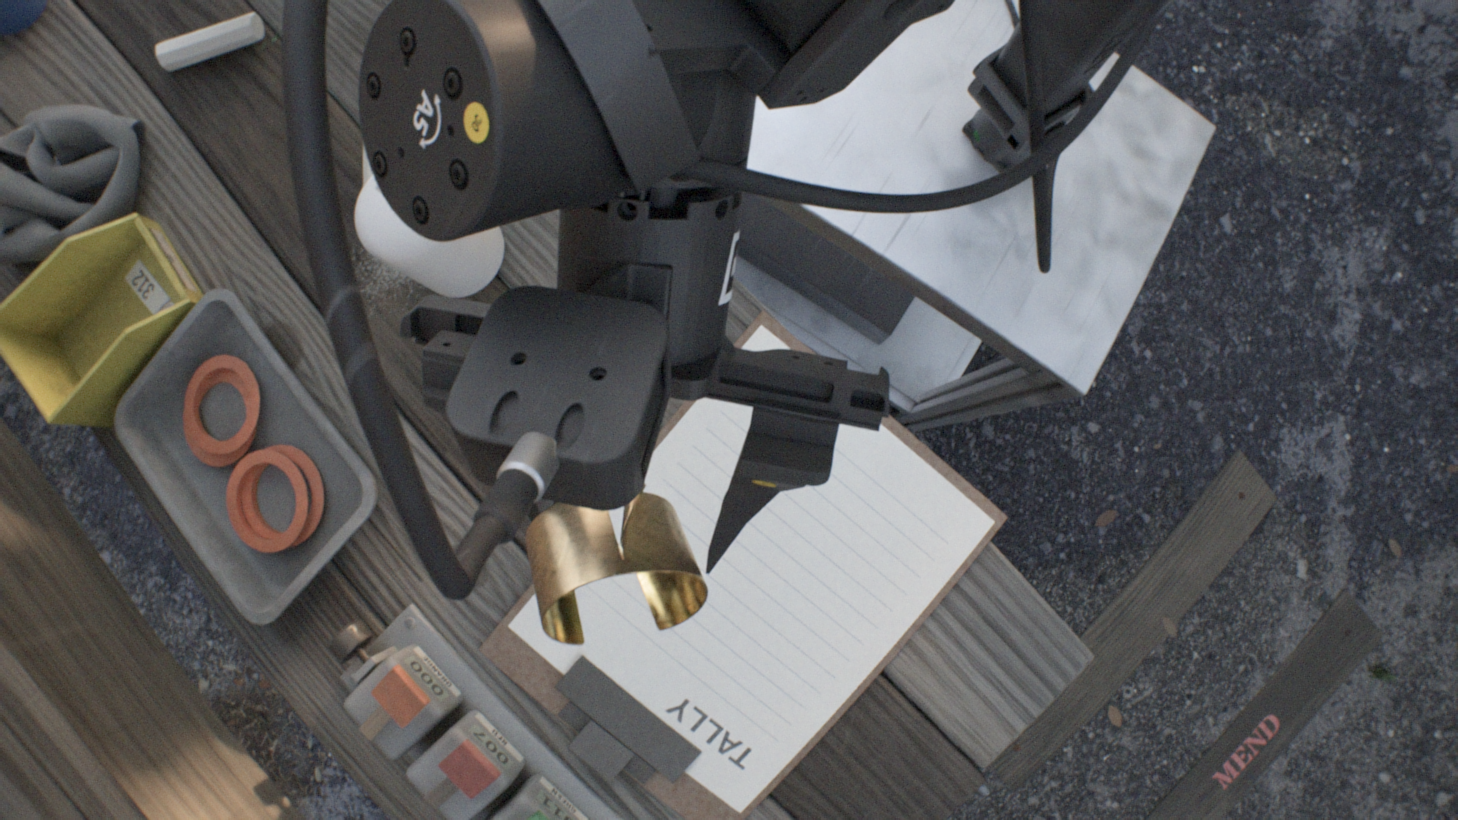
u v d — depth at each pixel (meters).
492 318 0.203
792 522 0.574
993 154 0.649
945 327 1.252
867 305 1.156
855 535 0.573
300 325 0.597
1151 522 1.377
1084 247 0.662
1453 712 1.335
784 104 0.202
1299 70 1.419
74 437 1.438
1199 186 1.410
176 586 1.414
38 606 0.497
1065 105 0.534
